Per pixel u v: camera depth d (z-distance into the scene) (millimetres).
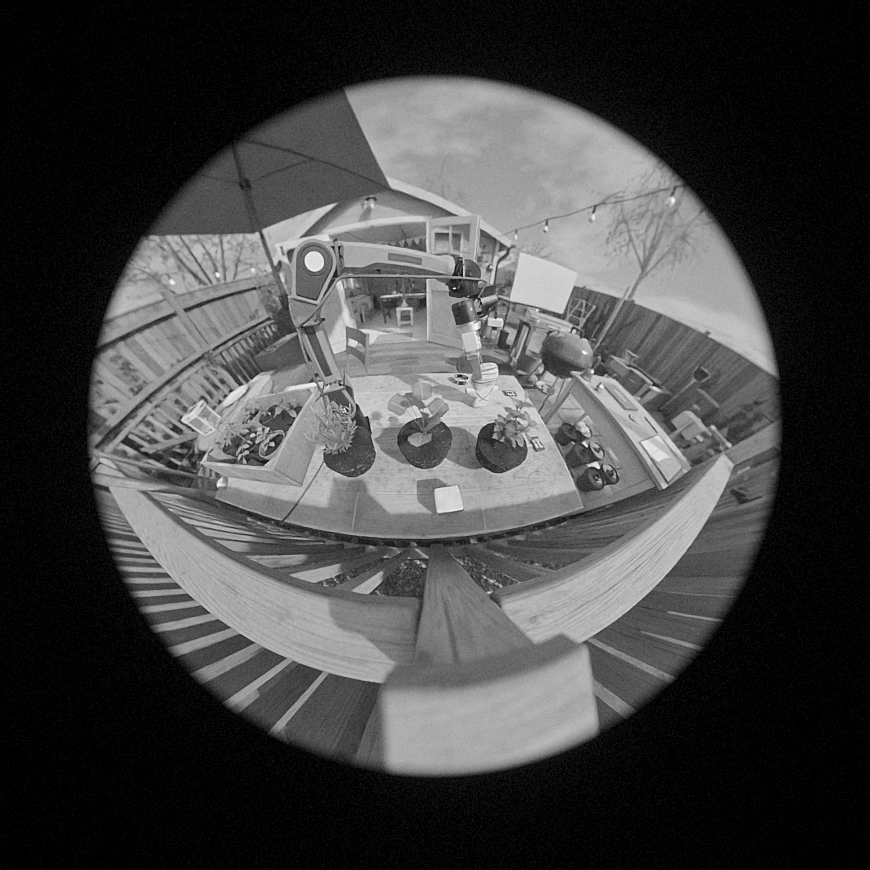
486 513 302
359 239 2061
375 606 92
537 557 311
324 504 299
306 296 148
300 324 172
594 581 87
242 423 339
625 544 104
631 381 1511
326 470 354
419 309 4971
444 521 293
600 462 1104
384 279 5097
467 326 314
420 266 197
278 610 68
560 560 234
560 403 922
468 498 325
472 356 343
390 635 74
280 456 260
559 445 1012
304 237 1084
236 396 600
